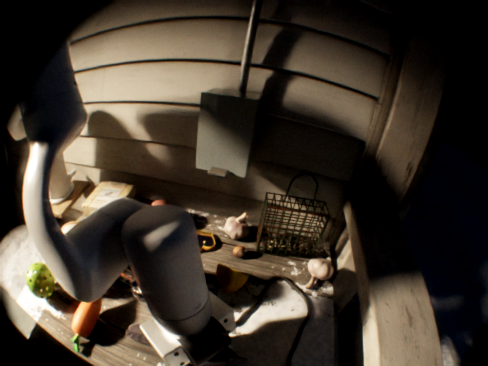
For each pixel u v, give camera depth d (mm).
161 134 520
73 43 366
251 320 401
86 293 173
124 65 423
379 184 476
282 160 514
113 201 240
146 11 325
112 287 394
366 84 375
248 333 379
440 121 375
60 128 159
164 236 188
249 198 600
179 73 428
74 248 166
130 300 384
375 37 305
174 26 359
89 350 281
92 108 497
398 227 454
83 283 168
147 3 312
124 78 439
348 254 504
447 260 1340
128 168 594
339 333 871
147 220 201
